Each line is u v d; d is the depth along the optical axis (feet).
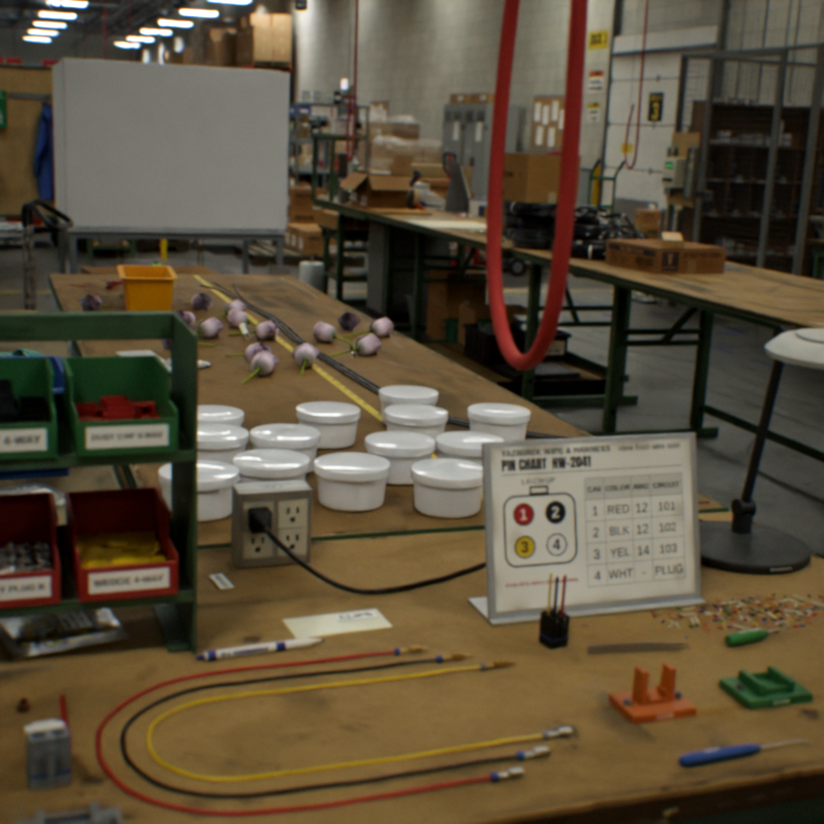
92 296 11.907
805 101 39.665
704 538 5.715
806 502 16.667
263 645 4.417
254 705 4.025
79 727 3.829
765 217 30.706
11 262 39.272
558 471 4.897
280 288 14.269
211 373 9.288
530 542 4.853
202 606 4.826
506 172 22.027
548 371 22.489
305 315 12.328
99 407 4.566
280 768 3.639
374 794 3.520
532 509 4.857
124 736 3.763
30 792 3.450
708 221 35.528
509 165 21.907
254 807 3.425
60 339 4.438
